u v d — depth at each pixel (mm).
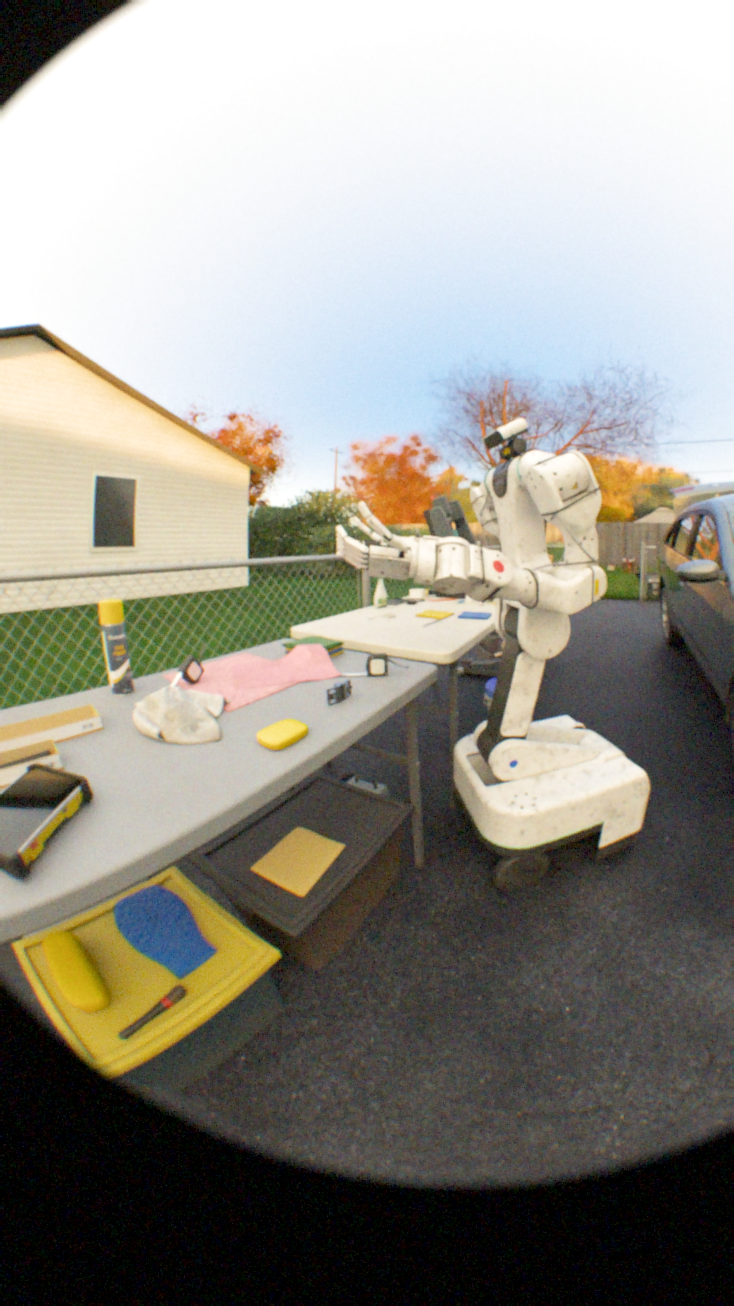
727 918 587
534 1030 376
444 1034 373
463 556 768
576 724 1334
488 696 2055
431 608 2039
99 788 315
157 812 324
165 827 303
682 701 2246
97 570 940
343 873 669
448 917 783
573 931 699
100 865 190
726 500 2214
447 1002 476
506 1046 334
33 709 414
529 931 718
